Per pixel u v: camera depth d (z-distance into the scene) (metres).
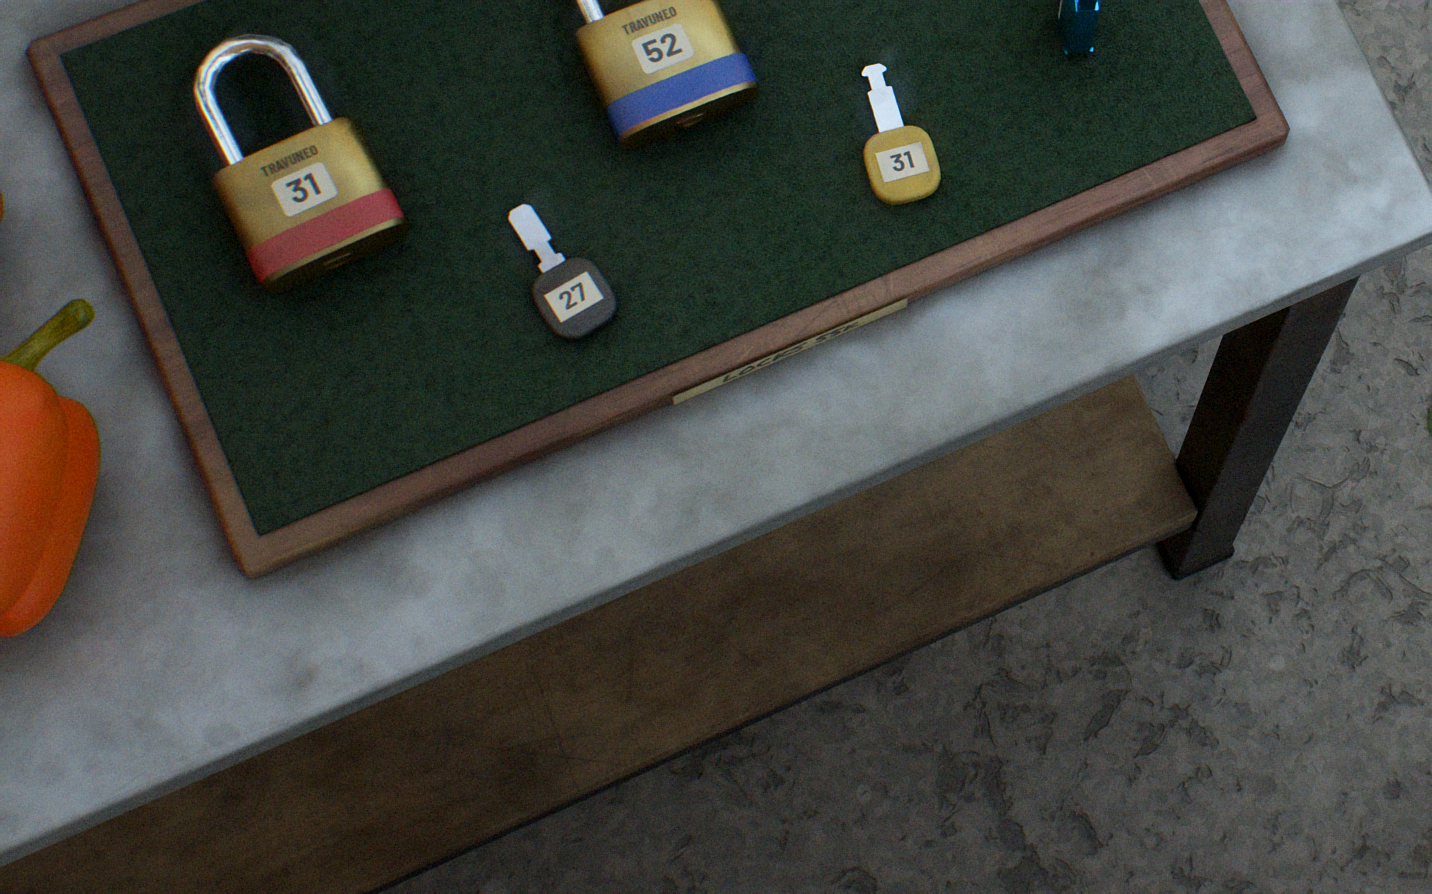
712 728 1.589
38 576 1.115
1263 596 1.779
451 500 1.185
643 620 1.600
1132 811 1.738
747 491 1.197
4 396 1.107
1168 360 1.811
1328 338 1.413
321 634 1.167
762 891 1.707
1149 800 1.741
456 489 1.179
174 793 1.555
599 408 1.188
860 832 1.720
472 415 1.181
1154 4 1.254
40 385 1.116
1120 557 1.669
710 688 1.594
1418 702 1.771
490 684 1.584
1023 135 1.233
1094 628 1.764
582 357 1.191
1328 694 1.767
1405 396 1.820
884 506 1.629
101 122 1.198
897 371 1.216
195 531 1.173
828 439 1.206
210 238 1.190
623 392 1.191
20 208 1.200
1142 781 1.743
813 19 1.238
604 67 1.205
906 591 1.618
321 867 1.552
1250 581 1.780
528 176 1.209
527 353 1.190
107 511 1.172
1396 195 1.256
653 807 1.713
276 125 1.205
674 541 1.189
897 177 1.217
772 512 1.196
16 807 1.140
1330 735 1.761
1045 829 1.731
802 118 1.226
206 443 1.170
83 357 1.186
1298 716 1.762
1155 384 1.807
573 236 1.204
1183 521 1.646
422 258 1.196
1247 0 1.273
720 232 1.210
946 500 1.633
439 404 1.181
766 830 1.716
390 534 1.179
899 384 1.215
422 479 1.174
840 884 1.712
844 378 1.213
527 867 1.698
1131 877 1.728
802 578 1.614
